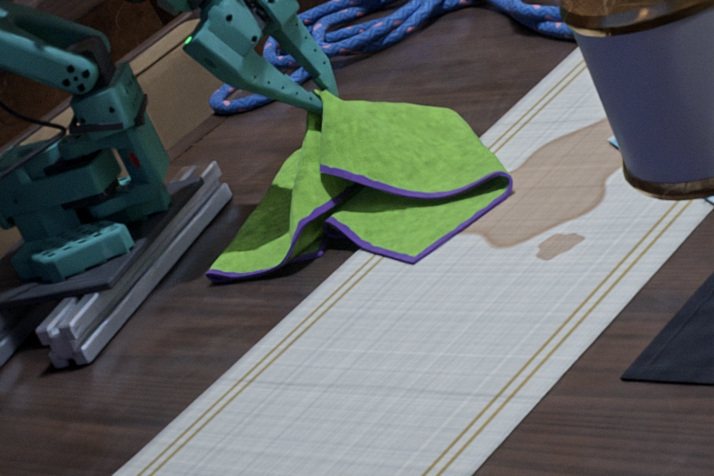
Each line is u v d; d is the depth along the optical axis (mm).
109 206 1304
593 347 1010
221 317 1232
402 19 1561
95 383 1220
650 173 738
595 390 971
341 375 1094
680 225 1087
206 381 1159
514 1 1469
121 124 1262
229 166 1470
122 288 1294
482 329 1075
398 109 1286
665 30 700
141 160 1280
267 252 1281
